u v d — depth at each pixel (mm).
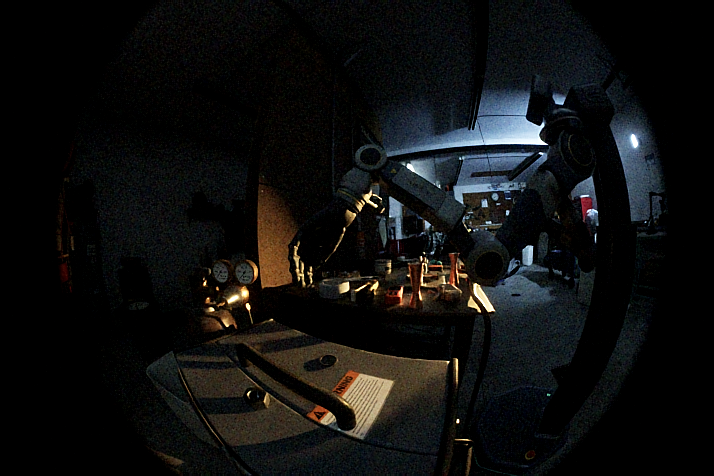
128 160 737
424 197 302
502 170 4031
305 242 326
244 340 271
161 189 1340
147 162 1055
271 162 703
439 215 294
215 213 2160
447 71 1280
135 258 799
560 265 1732
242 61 935
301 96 859
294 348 276
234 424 77
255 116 1754
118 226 684
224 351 218
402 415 126
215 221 2225
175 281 1484
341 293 579
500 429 225
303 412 130
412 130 2599
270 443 70
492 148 2639
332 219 316
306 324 670
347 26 829
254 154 680
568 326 742
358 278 850
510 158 3178
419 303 448
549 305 1280
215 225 2223
